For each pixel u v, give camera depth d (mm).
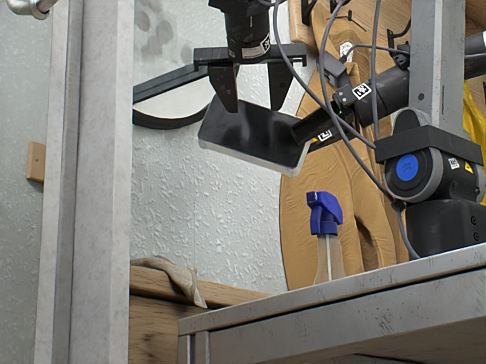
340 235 1957
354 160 2022
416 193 1050
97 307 795
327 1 2280
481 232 1029
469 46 1530
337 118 1097
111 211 819
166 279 1094
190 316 1027
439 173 1051
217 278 1778
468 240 1015
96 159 848
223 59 1451
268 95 2045
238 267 1827
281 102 1497
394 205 1078
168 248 1710
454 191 1065
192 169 1811
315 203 1754
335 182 2026
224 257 1807
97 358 779
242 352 973
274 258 1910
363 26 2367
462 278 849
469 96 2534
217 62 1462
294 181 2017
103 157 844
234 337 984
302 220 1992
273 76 1471
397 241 1982
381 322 885
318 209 1748
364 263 1958
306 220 1996
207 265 1768
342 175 2025
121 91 864
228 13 1387
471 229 1020
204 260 1766
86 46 901
